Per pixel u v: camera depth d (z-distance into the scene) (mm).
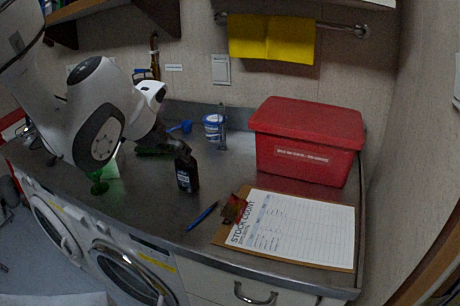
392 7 394
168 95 1126
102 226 766
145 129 460
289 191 715
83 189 736
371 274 581
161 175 798
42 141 379
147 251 741
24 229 1661
